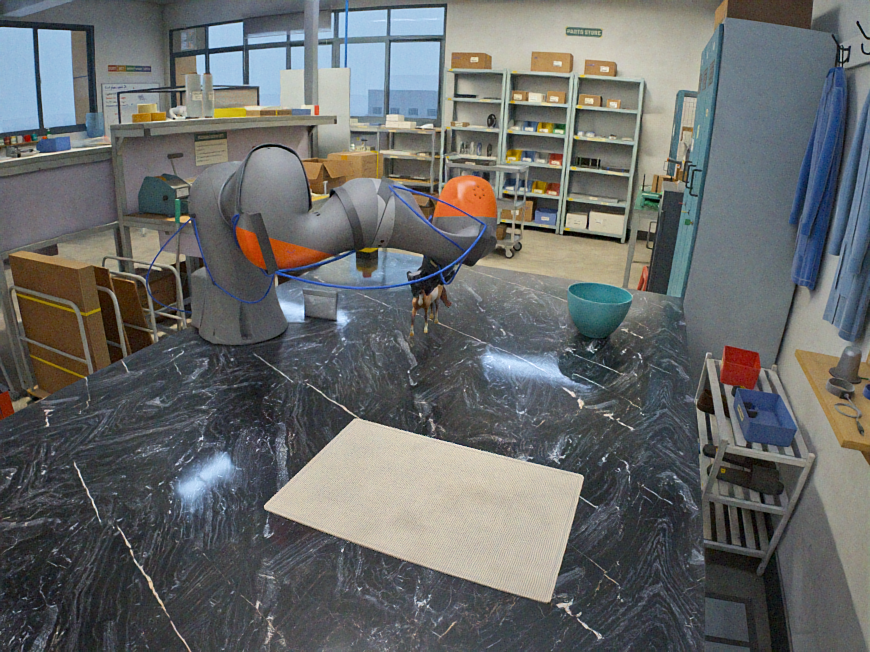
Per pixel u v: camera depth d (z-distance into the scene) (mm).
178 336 1388
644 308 1753
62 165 2438
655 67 5775
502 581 692
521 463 944
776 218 1886
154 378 1168
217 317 1348
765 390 1857
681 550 745
